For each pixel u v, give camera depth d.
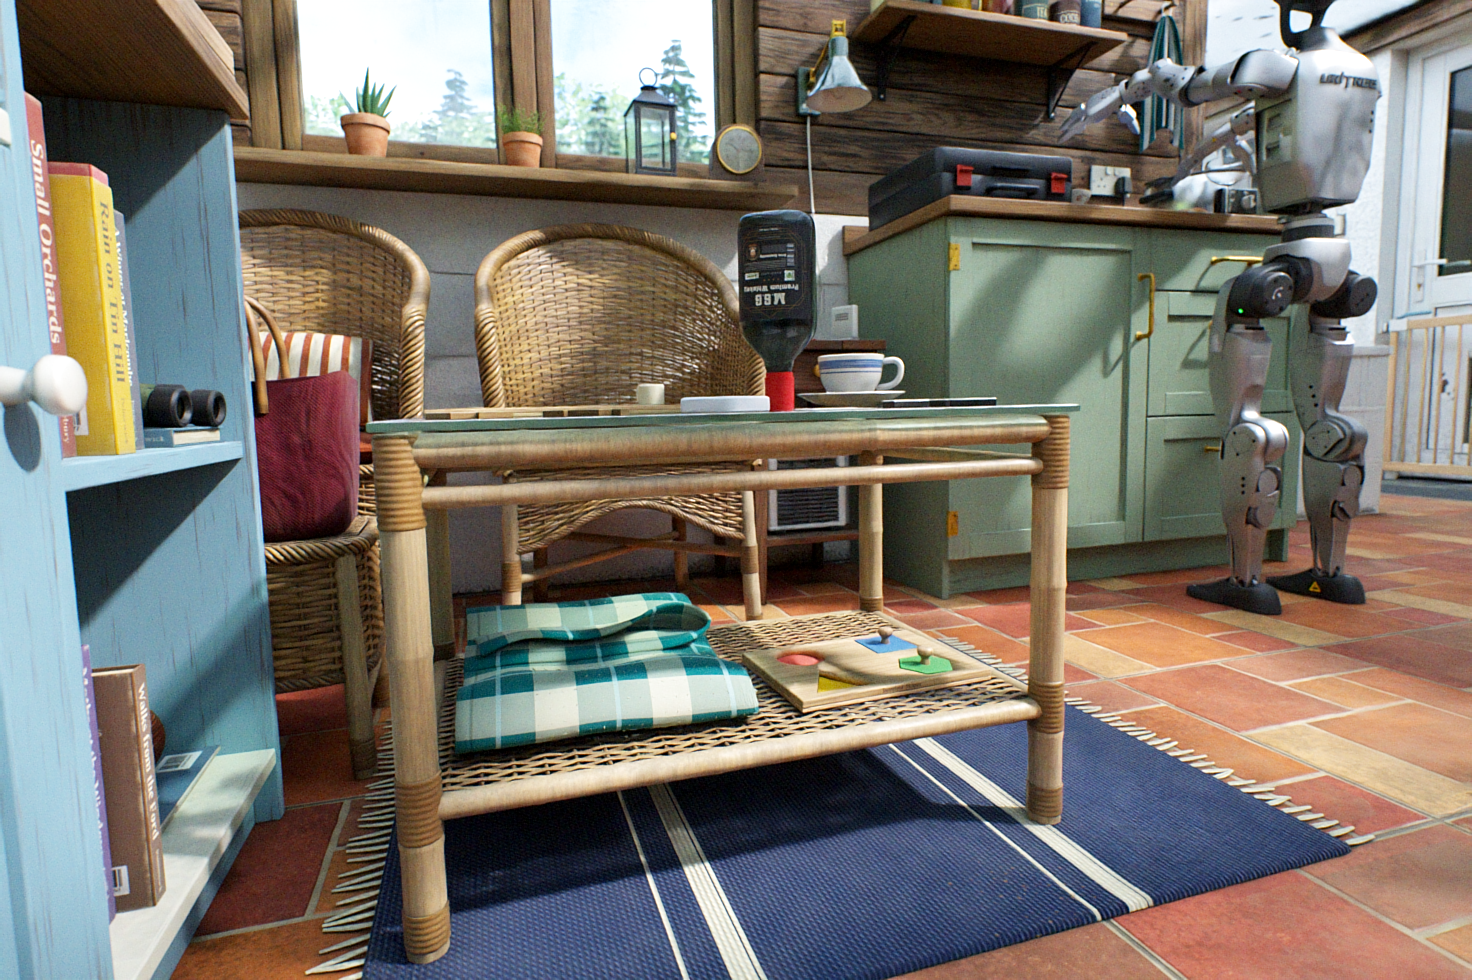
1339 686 1.181
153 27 0.622
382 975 0.610
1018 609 1.657
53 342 0.525
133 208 0.776
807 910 0.678
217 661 0.831
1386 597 1.682
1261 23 3.560
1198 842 0.769
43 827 0.415
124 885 0.572
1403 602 1.639
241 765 0.813
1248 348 1.575
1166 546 1.986
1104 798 0.856
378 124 1.629
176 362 0.797
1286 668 1.264
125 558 0.798
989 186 1.698
